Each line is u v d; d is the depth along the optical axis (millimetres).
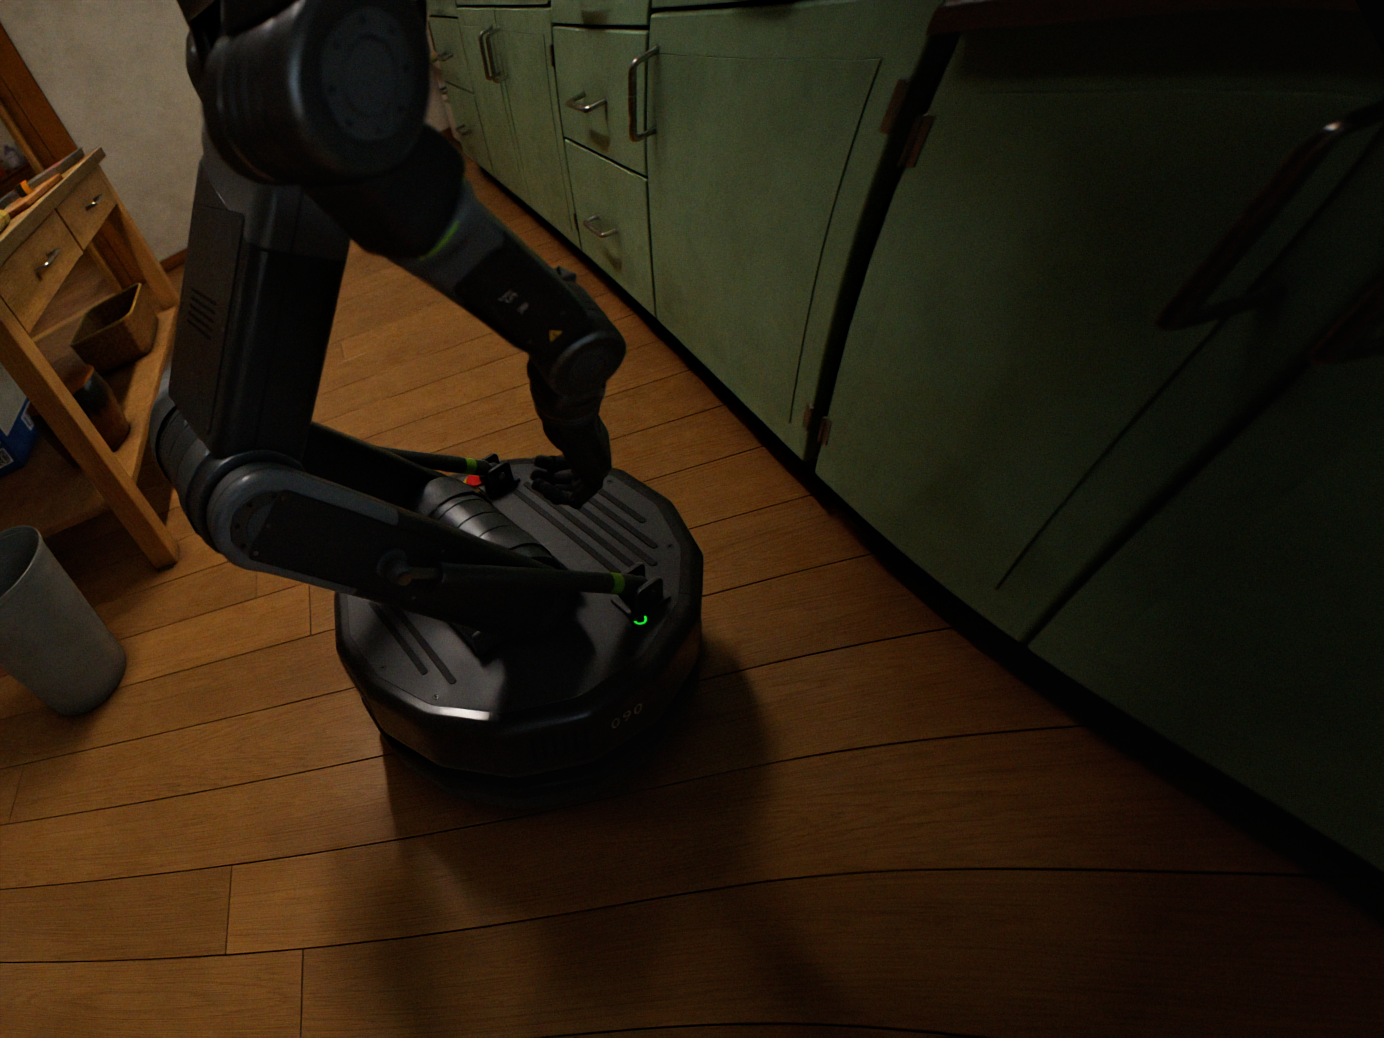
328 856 1047
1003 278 556
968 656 722
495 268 385
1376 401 412
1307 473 443
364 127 290
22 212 1566
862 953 615
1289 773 499
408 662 890
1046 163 515
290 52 263
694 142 898
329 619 1366
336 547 636
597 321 444
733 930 683
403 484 913
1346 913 529
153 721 1441
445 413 1587
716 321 1005
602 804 863
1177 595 514
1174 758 607
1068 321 523
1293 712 484
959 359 605
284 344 547
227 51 304
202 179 594
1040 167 518
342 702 1222
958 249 582
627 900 770
